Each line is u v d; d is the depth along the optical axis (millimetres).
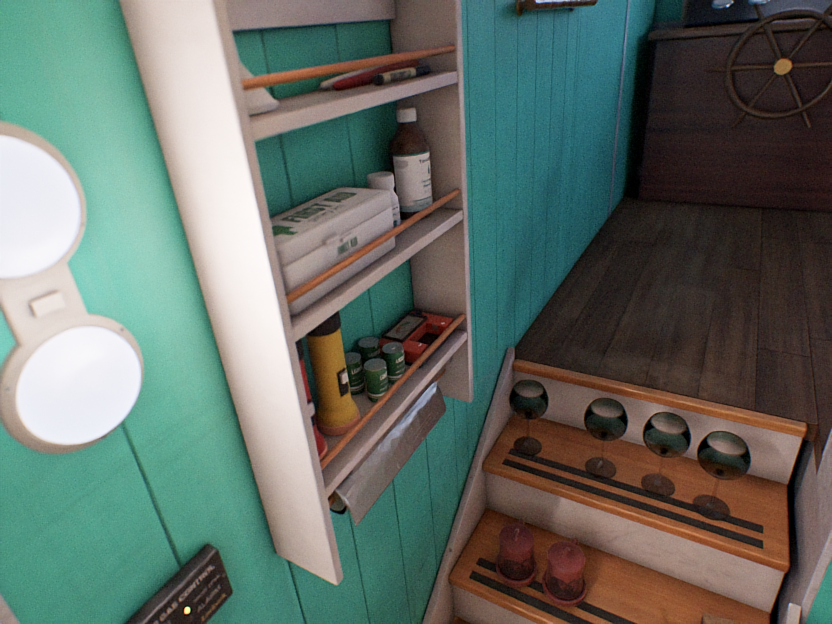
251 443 691
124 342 506
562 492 1386
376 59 626
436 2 767
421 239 786
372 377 806
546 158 1605
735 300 1782
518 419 1641
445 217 862
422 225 837
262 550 771
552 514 1468
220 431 662
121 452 550
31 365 445
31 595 495
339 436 766
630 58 2421
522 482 1443
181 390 601
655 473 1404
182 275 577
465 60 1054
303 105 563
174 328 580
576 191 1982
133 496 571
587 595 1327
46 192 414
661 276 1987
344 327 853
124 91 491
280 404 617
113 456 543
